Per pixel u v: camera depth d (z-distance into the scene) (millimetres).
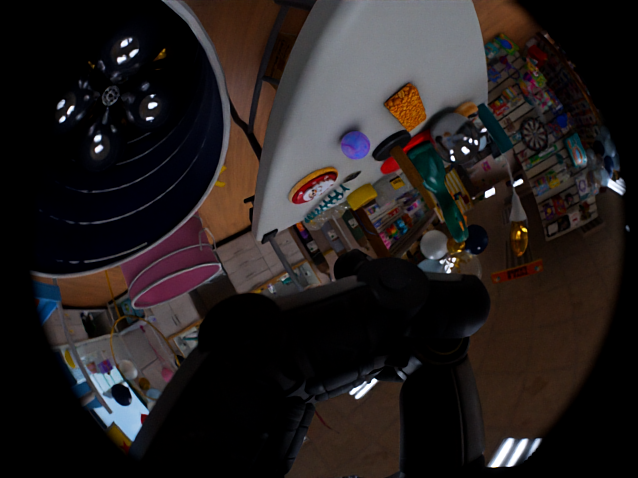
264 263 2402
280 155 166
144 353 1320
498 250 2473
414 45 72
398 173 694
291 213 388
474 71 113
